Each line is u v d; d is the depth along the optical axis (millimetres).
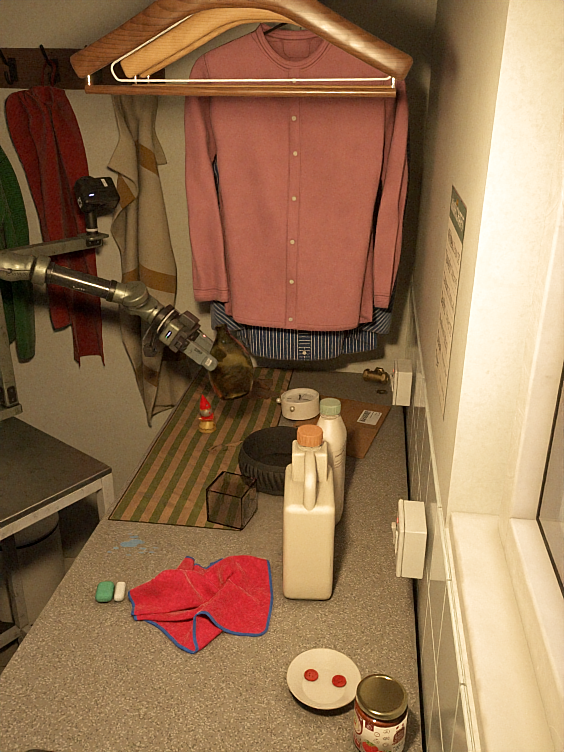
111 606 1179
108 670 1054
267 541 1342
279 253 1589
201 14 1029
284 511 1123
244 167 1531
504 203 731
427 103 1804
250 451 1602
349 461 1622
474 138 841
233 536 1356
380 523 1397
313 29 844
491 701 615
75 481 1549
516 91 689
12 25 1879
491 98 728
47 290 2168
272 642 1104
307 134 1477
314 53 1414
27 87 1918
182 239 2040
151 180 1870
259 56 1434
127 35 879
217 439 1717
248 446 1588
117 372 2246
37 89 1833
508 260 754
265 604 1179
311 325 1647
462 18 1080
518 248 747
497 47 713
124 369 2238
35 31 1876
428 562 1027
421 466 1244
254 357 2155
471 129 876
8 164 1994
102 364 2243
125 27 876
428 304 1372
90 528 2513
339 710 988
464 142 941
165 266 1952
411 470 1494
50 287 2029
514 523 773
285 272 1608
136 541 1341
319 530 1127
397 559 1044
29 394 2327
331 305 1616
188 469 1585
